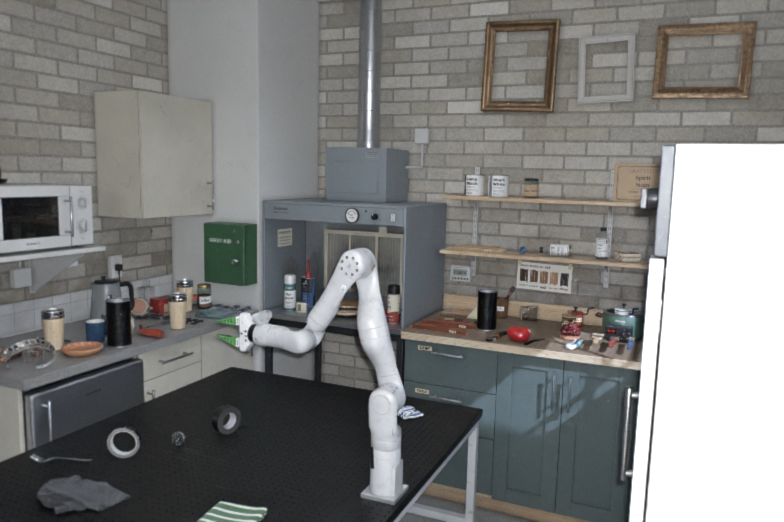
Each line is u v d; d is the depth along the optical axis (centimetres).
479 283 374.9
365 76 363.7
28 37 290.8
